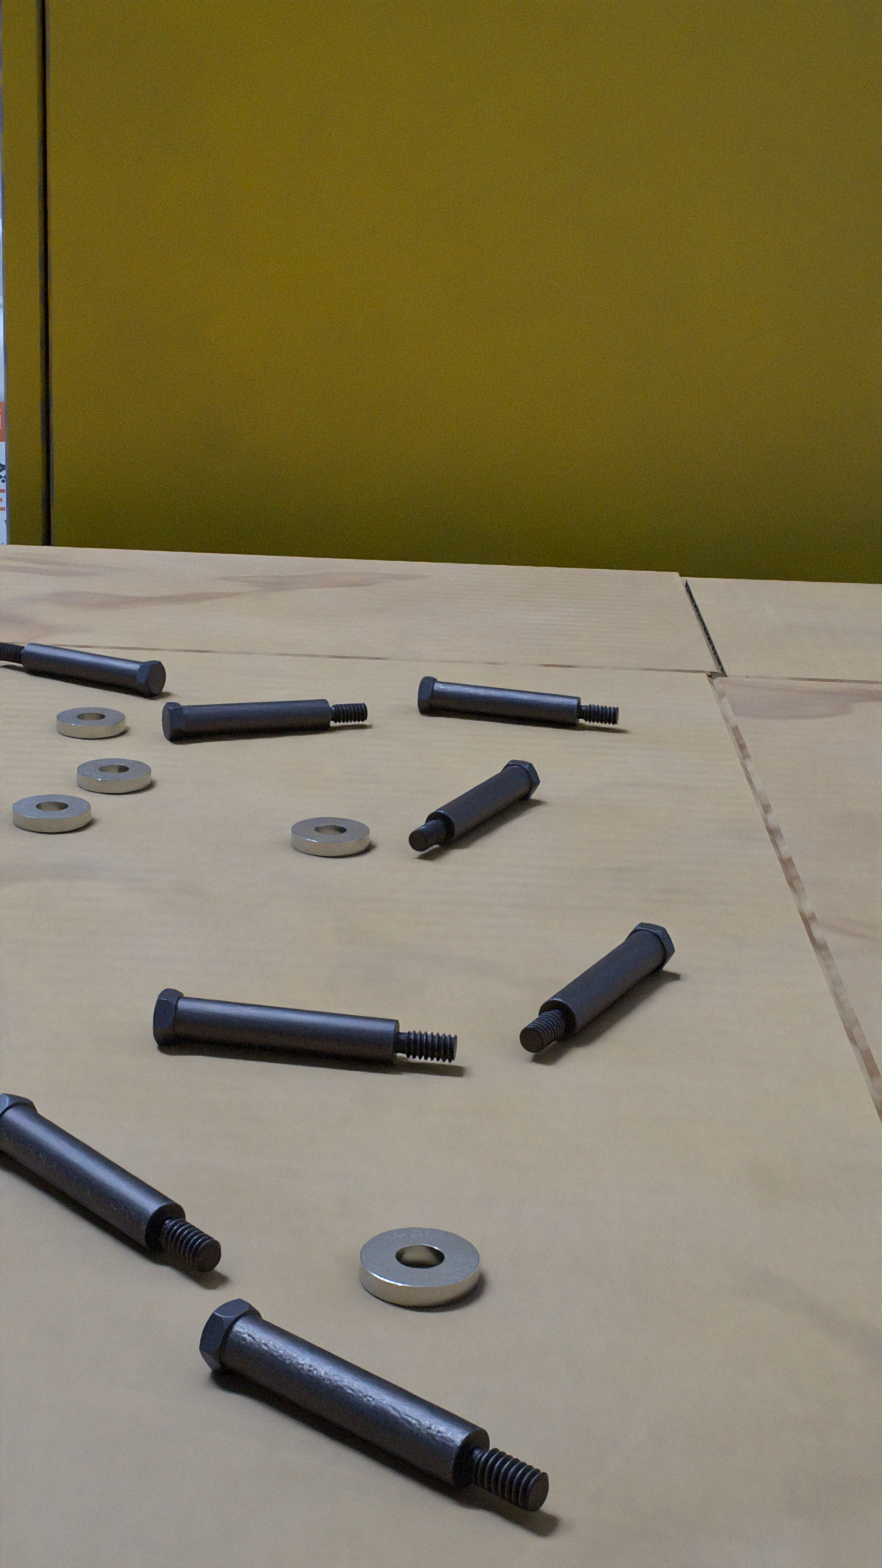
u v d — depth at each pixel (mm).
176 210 997
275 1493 348
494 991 535
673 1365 386
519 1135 465
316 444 1027
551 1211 436
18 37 976
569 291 1009
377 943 560
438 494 1035
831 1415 374
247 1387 375
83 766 670
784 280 1009
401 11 973
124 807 650
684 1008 530
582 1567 334
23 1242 417
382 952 555
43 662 773
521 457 1030
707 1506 349
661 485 1035
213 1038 495
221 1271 410
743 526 1041
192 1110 470
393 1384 360
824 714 771
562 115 987
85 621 850
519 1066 497
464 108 985
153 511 1036
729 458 1032
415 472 1032
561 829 647
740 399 1024
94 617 856
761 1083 493
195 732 713
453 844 632
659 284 1008
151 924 566
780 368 1020
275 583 921
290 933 564
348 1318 396
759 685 803
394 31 976
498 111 986
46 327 1020
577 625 875
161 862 609
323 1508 345
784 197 998
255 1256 415
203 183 993
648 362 1018
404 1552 336
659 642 855
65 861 606
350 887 596
